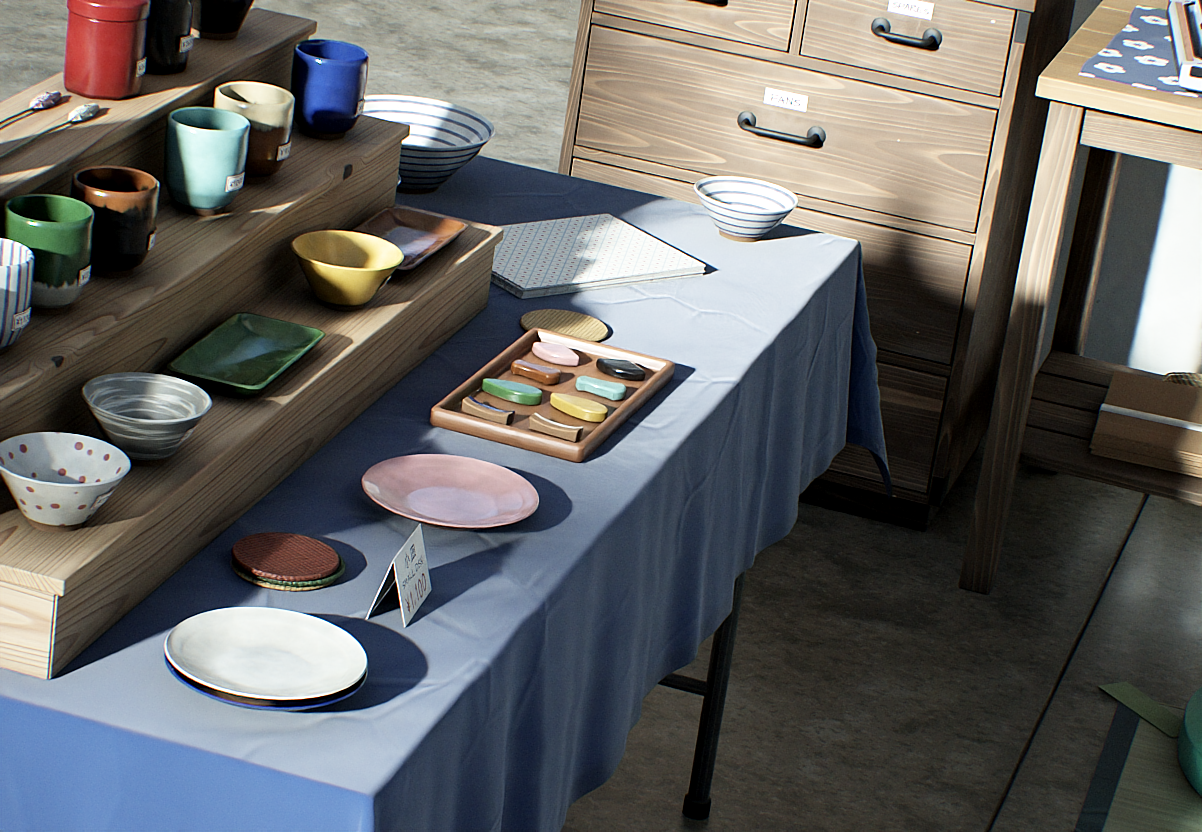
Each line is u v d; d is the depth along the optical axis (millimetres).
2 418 2653
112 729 2521
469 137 3827
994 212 4719
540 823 2896
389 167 3420
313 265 3116
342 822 2485
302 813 2491
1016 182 4858
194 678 2543
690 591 3304
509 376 3279
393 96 3862
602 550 2982
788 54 4725
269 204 3144
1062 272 5285
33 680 2574
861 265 3851
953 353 4800
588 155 4860
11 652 2576
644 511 3091
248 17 3406
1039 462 4701
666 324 3496
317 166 3268
